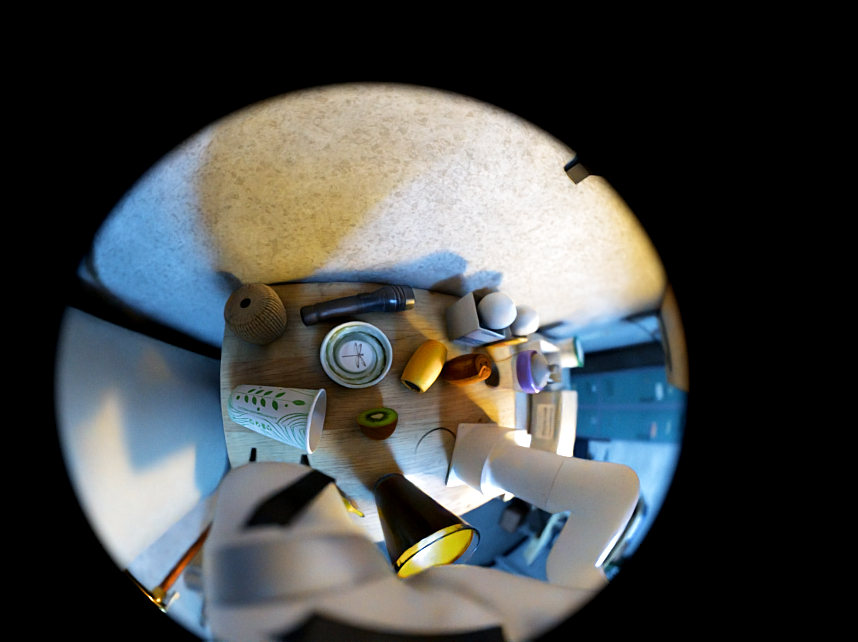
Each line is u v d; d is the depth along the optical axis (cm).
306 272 20.8
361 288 24.8
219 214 6.8
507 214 8.5
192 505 16.5
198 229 7.1
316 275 22.0
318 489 6.6
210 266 13.2
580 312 23.4
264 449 20.2
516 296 25.6
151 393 11.8
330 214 11.3
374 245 16.8
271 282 21.2
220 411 29.1
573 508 6.3
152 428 10.7
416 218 12.1
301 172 5.7
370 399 23.9
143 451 8.2
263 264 16.8
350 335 22.9
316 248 16.2
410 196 9.3
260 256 15.1
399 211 11.3
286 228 12.0
